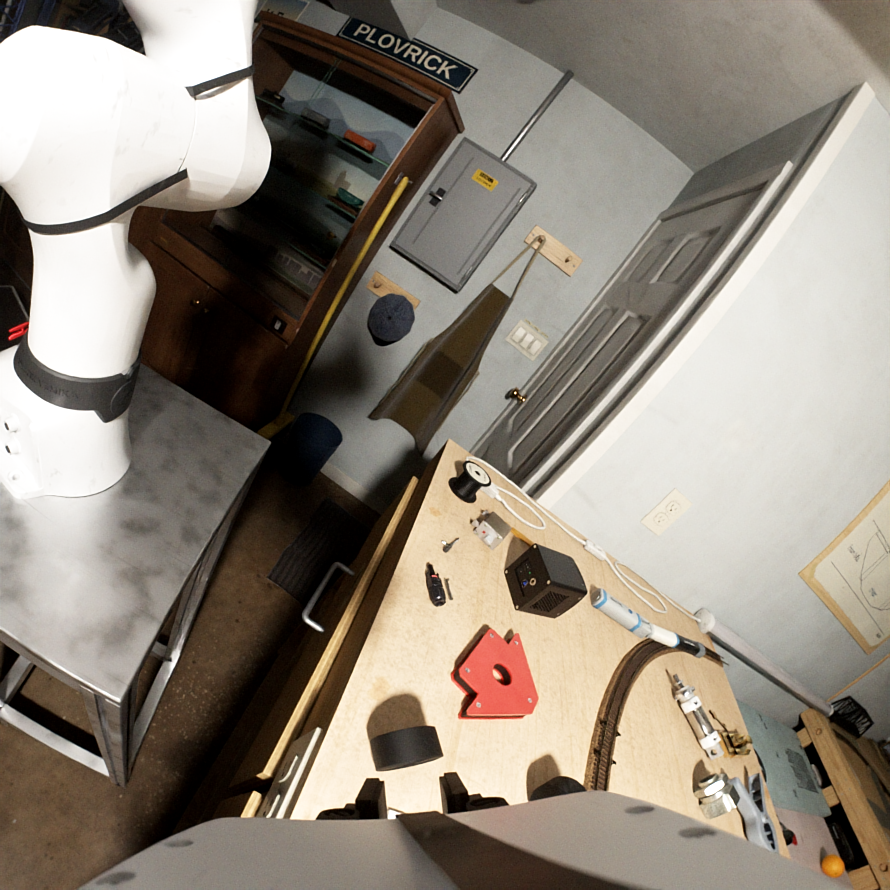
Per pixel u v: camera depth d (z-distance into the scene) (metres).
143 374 0.491
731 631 0.862
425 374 1.854
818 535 0.762
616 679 0.514
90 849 0.432
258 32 1.080
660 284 0.998
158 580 0.310
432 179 1.543
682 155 1.260
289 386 1.854
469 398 1.864
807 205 0.535
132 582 0.290
